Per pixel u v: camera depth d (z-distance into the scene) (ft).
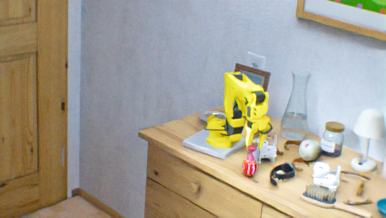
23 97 10.549
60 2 10.476
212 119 7.391
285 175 6.731
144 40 9.936
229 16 8.631
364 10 7.163
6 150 10.629
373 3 7.067
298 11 7.743
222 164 7.030
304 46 7.884
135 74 10.254
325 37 7.647
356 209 6.231
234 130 7.152
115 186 11.260
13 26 10.019
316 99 7.920
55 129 11.183
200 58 9.171
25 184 11.094
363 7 7.162
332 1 7.424
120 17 10.228
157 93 9.975
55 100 10.998
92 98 11.205
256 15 8.307
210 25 8.906
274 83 8.328
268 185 6.663
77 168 11.927
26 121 10.731
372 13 7.102
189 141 7.368
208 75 9.129
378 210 6.231
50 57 10.665
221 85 8.992
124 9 10.119
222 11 8.700
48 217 11.313
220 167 6.960
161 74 9.821
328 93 7.779
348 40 7.437
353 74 7.483
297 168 6.995
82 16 10.927
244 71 8.211
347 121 7.671
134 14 9.976
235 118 7.150
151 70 9.964
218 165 7.001
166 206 7.747
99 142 11.327
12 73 10.271
